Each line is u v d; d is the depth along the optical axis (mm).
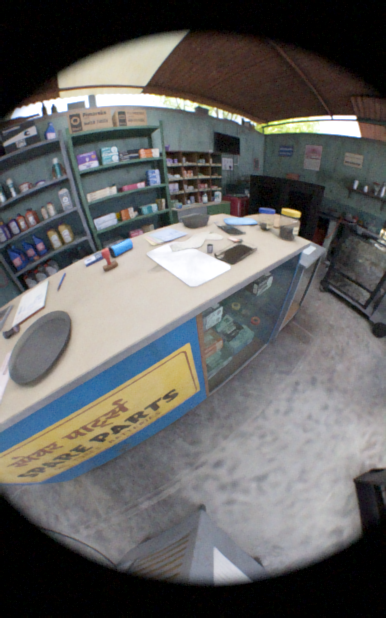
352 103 580
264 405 915
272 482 549
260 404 921
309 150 1647
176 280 385
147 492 523
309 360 1114
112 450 516
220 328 912
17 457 162
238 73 635
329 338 1241
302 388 960
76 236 1358
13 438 149
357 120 809
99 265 488
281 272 765
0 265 742
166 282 382
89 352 241
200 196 2162
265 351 1216
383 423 605
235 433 800
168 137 1331
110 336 268
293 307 1316
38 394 169
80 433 307
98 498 438
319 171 1768
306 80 521
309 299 1635
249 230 657
